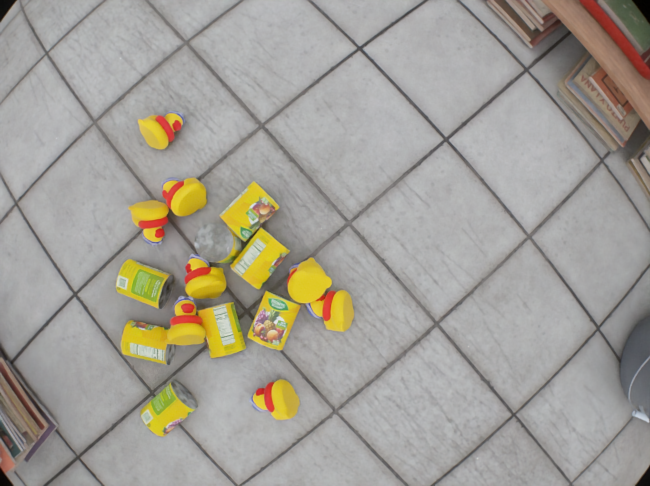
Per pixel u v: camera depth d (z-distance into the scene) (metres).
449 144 1.065
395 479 1.019
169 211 1.053
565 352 1.037
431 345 1.038
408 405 1.029
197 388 1.030
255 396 0.992
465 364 1.035
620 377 1.008
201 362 1.034
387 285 1.045
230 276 1.045
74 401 1.025
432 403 1.030
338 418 1.027
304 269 0.954
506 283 1.047
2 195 1.055
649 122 0.805
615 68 0.810
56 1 1.090
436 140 1.065
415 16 1.085
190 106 1.068
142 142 1.063
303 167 1.060
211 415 1.026
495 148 1.065
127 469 1.016
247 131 1.065
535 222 1.055
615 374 1.033
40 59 1.078
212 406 1.028
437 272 1.047
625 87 0.807
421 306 1.043
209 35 1.080
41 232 1.049
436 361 1.036
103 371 1.031
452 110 1.070
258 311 0.987
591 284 1.047
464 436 1.025
